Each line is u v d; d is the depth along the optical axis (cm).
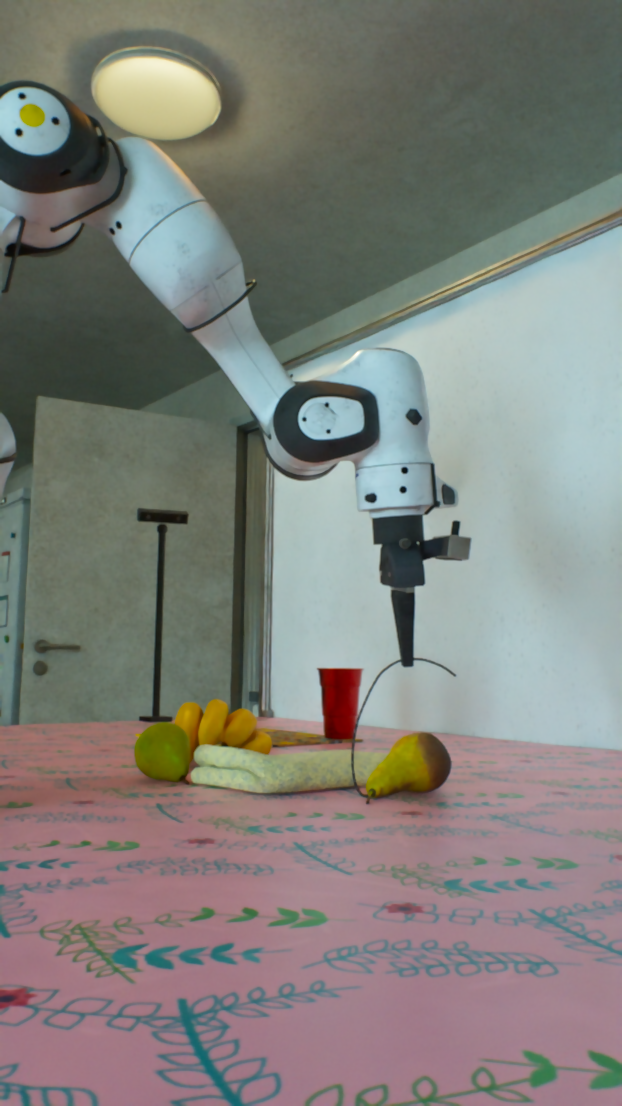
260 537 390.1
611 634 151.9
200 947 43.6
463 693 177.6
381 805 87.9
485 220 273.7
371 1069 30.7
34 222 89.4
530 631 164.9
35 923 47.2
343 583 211.7
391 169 246.1
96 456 353.7
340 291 327.2
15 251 89.7
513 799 92.8
